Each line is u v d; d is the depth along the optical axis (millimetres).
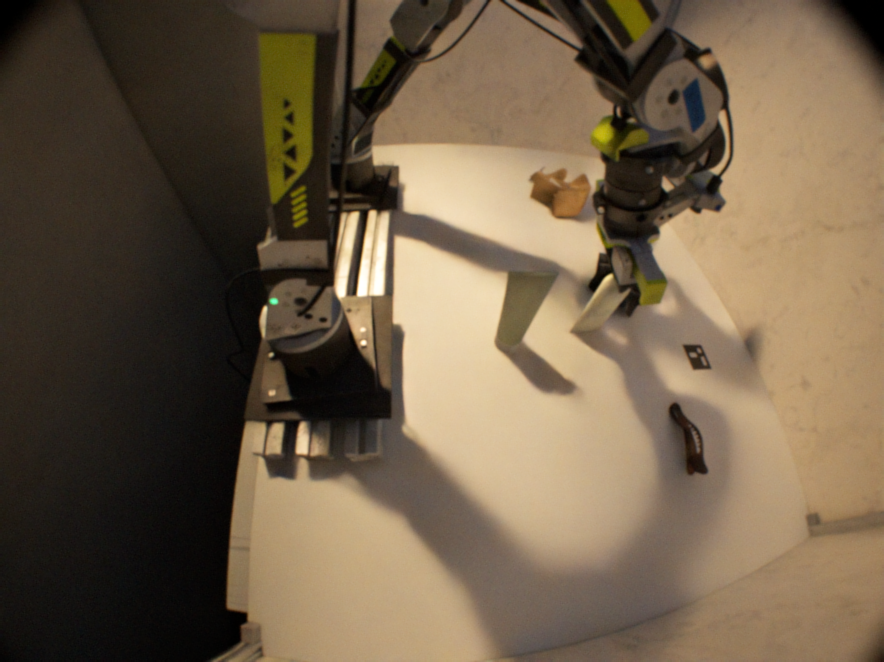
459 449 373
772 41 226
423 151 767
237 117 588
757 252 416
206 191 758
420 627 270
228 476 1046
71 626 294
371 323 388
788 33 190
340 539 315
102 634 358
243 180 754
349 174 516
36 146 271
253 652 231
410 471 358
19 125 219
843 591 119
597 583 290
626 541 313
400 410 396
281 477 347
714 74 177
